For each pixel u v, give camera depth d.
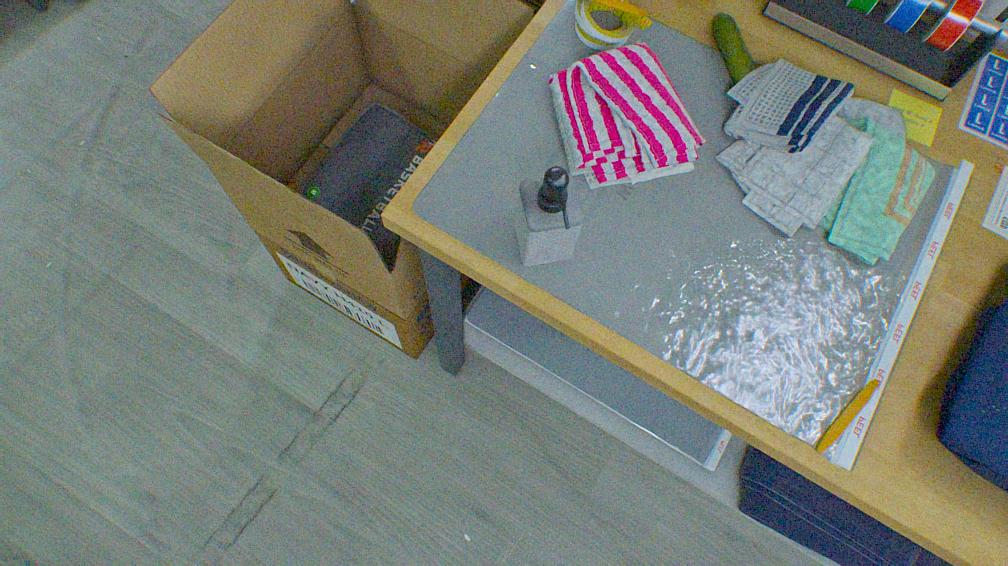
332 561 1.596
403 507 1.646
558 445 1.714
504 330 1.591
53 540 1.588
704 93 1.023
